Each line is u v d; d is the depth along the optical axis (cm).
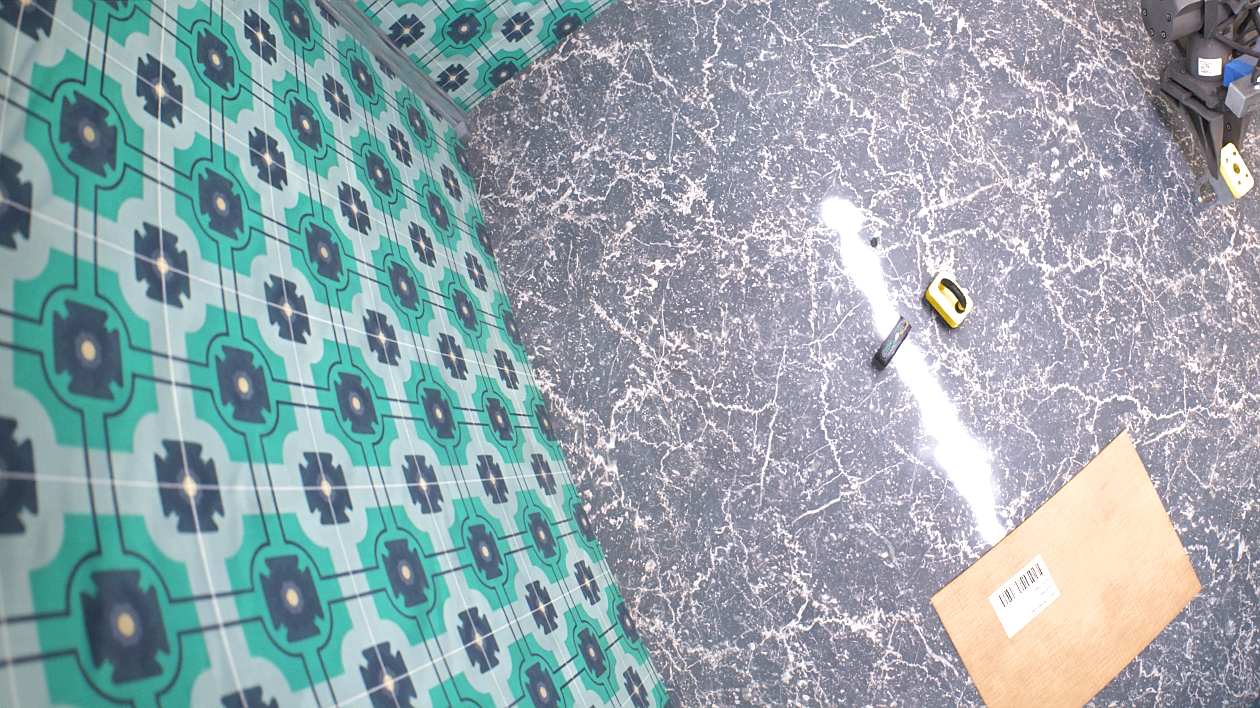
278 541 24.3
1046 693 62.7
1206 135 68.3
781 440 70.5
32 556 9.6
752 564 67.0
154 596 14.9
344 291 40.7
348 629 26.6
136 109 22.4
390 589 31.9
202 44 30.3
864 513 68.5
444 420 48.1
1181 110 70.5
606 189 77.7
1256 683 61.7
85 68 18.5
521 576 48.4
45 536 10.5
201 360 23.4
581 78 81.5
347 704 23.6
